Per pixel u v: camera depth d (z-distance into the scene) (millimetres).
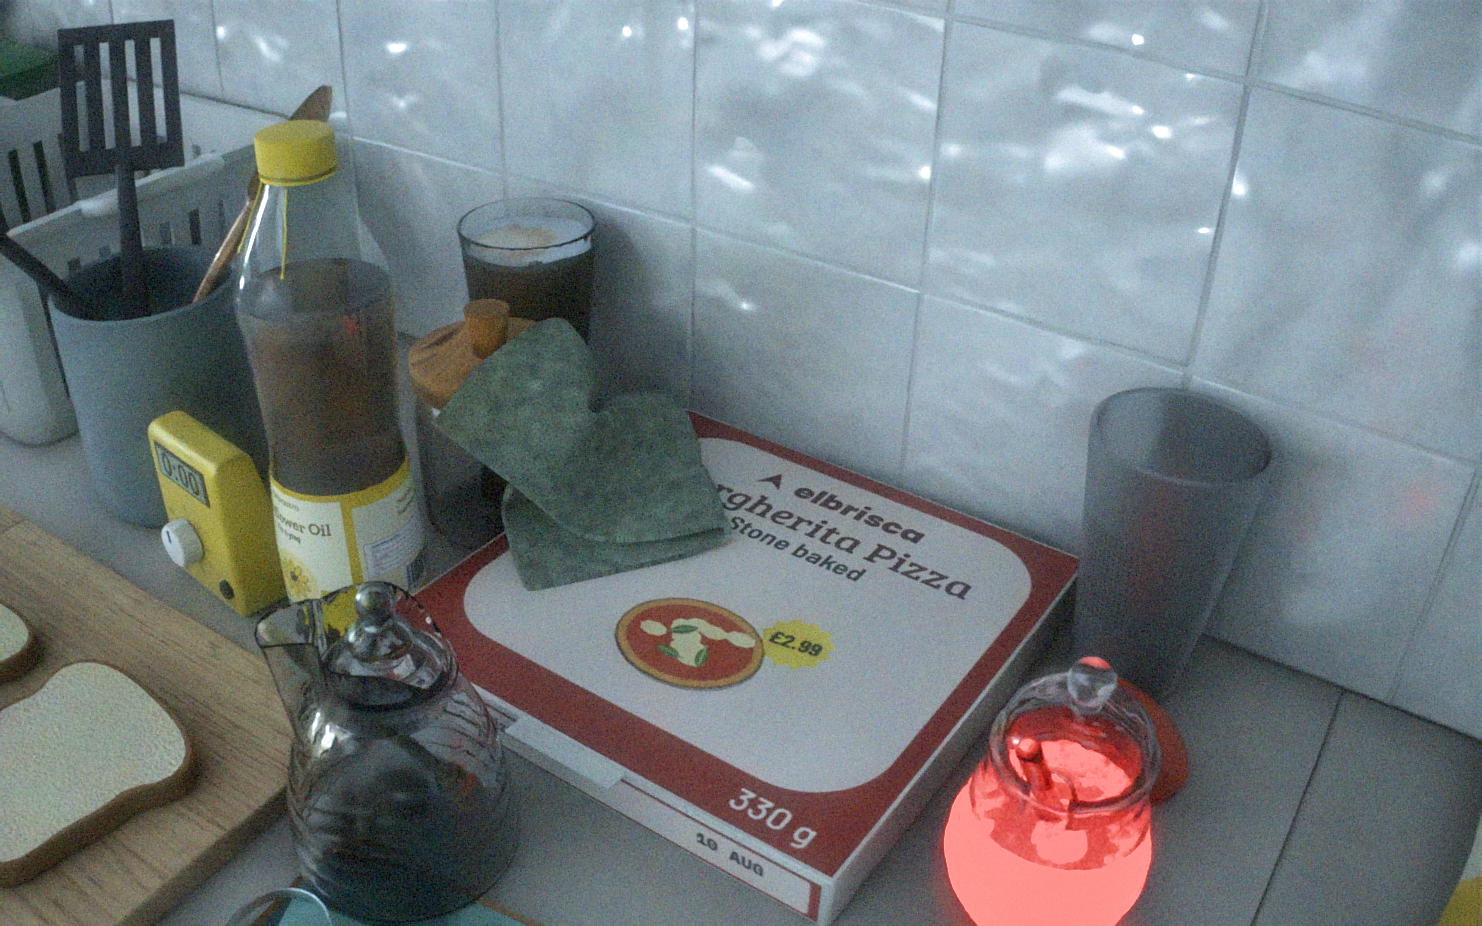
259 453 778
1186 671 673
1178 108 574
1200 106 567
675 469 745
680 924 532
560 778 594
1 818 521
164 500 691
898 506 739
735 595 667
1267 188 567
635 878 552
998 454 720
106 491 742
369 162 904
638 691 605
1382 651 636
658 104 741
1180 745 572
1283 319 591
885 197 686
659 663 622
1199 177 583
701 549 694
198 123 956
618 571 679
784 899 537
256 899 522
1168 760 565
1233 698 655
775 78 689
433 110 844
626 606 657
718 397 819
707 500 713
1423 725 637
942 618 656
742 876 546
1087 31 581
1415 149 519
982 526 724
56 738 564
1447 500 581
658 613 653
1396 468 590
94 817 527
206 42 949
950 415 726
